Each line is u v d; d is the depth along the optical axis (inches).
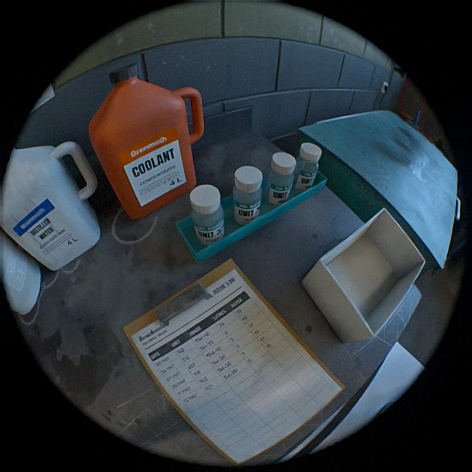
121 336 11.19
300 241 15.22
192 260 14.37
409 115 47.21
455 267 43.05
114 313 12.01
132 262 14.15
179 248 14.85
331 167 21.17
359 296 12.55
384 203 16.93
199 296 12.39
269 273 13.89
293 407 8.77
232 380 9.96
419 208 15.96
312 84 24.11
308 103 27.30
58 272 13.26
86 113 12.30
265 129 27.08
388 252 13.56
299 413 8.48
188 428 8.07
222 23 11.94
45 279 12.76
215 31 12.43
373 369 9.61
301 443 23.49
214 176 18.82
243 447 7.20
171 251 14.71
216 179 18.60
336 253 12.28
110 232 15.52
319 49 18.79
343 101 31.03
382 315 9.56
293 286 13.37
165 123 11.38
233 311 12.33
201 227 12.82
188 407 8.83
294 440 7.39
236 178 12.54
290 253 14.69
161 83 14.62
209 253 13.99
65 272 13.33
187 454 6.77
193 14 9.90
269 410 8.77
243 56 16.23
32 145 10.18
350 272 13.58
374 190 17.20
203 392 9.47
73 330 10.86
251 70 18.21
